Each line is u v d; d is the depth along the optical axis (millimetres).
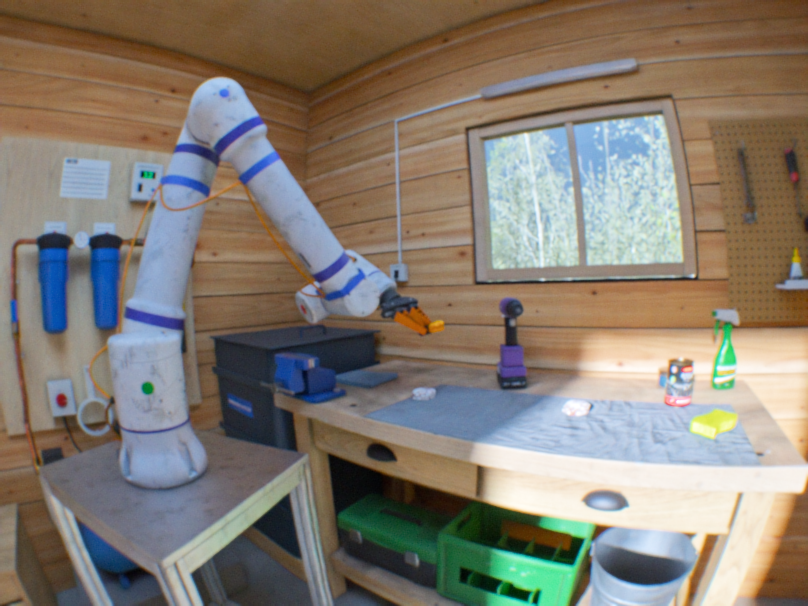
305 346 1319
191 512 492
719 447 494
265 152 768
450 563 890
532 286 1269
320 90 1894
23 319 846
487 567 820
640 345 1048
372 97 1669
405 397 1064
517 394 1026
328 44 1470
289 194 806
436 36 1441
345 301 893
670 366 761
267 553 1364
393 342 1638
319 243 854
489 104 1324
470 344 1420
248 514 559
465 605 856
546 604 712
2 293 779
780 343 749
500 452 688
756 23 665
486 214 1410
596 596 666
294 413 1145
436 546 959
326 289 907
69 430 925
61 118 922
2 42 643
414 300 1087
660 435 612
